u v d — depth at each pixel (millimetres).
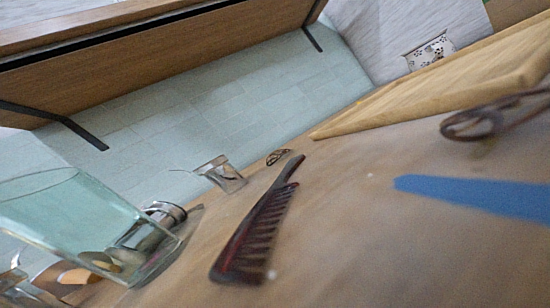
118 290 158
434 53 362
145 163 477
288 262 79
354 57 715
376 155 134
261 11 438
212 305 79
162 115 488
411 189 80
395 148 128
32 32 242
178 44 394
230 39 476
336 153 192
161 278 134
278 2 441
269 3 427
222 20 397
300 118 637
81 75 336
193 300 90
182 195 511
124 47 329
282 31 584
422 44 361
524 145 70
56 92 342
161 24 318
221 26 413
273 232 110
